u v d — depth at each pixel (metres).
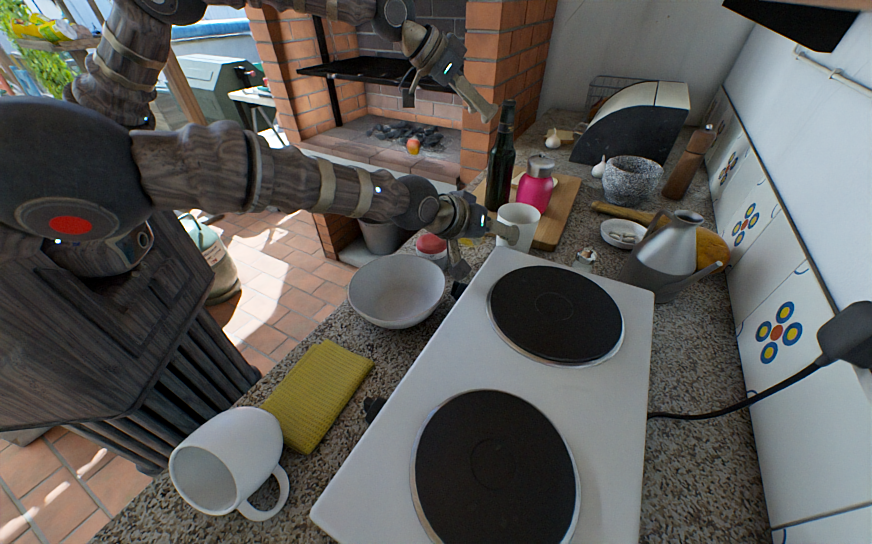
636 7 1.174
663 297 0.547
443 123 1.699
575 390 0.358
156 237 0.530
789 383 0.308
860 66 0.460
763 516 0.332
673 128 0.846
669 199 0.839
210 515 0.334
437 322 0.529
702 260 0.586
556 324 0.416
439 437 0.311
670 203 0.823
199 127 0.237
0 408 0.409
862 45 0.473
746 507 0.338
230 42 5.179
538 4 1.089
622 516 0.272
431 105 1.671
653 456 0.376
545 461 0.295
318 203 0.305
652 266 0.522
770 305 0.449
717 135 0.987
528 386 0.362
